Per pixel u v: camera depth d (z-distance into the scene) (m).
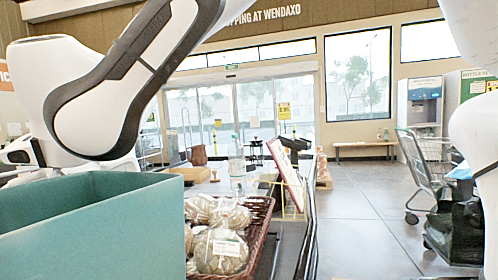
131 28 0.246
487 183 0.315
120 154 0.300
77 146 0.271
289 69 5.911
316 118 6.116
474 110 0.334
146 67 0.255
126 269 0.240
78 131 0.262
